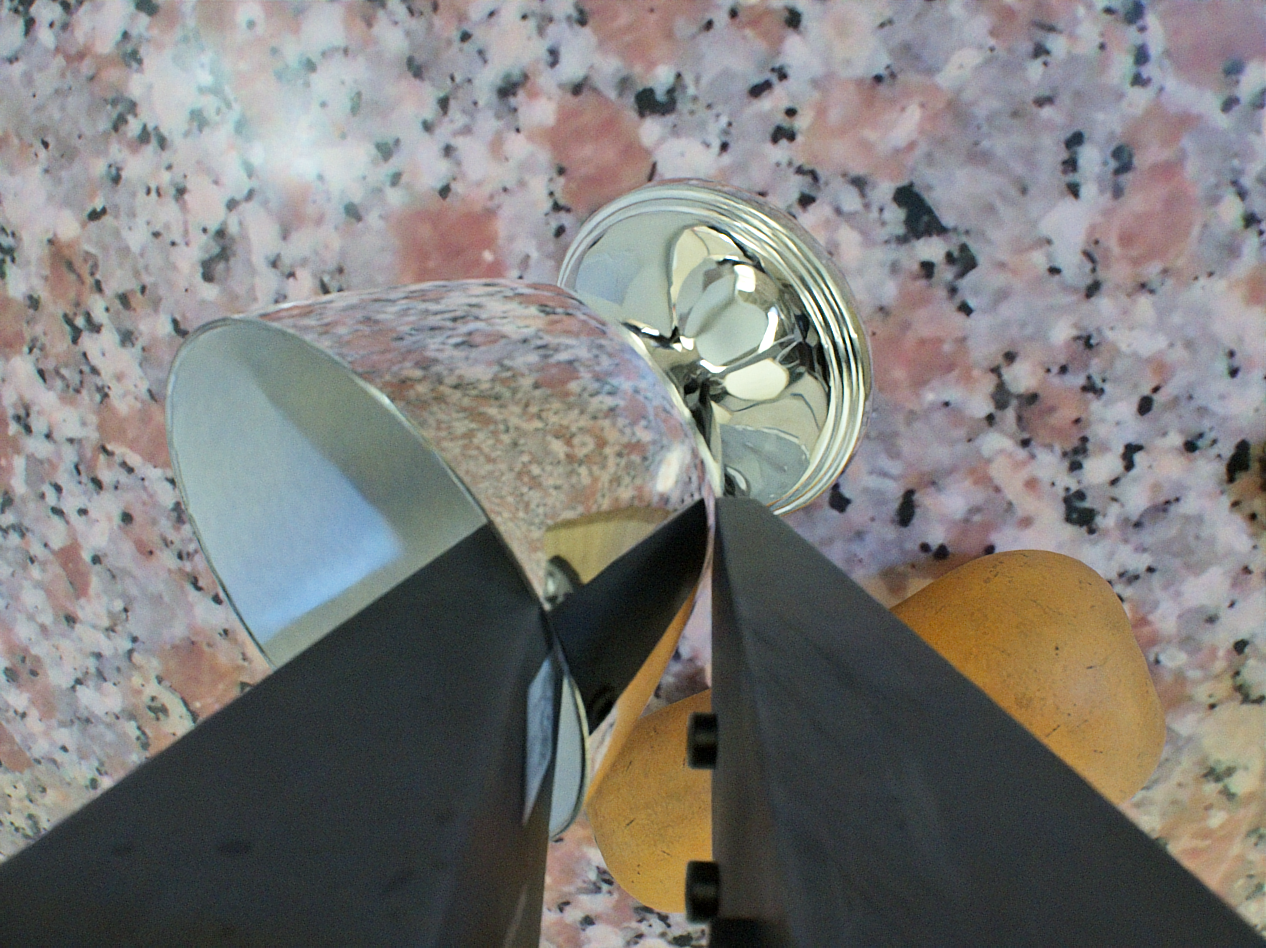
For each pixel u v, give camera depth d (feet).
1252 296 0.581
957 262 0.612
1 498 0.815
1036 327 0.614
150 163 0.696
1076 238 0.593
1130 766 0.500
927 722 0.188
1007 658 0.513
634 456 0.292
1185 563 0.638
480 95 0.637
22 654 0.864
